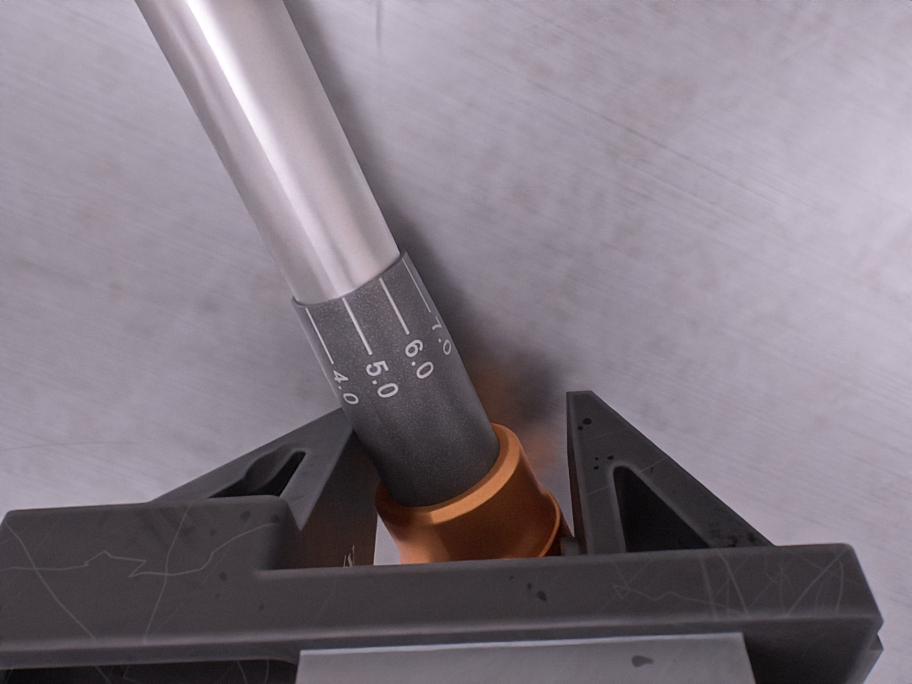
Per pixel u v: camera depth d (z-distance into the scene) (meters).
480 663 0.068
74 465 0.141
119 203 0.118
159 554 0.077
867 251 0.121
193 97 0.093
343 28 0.106
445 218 0.119
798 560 0.070
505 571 0.072
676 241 0.121
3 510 0.146
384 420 0.108
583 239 0.121
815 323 0.127
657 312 0.126
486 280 0.124
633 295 0.125
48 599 0.075
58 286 0.124
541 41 0.107
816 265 0.123
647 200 0.118
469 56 0.108
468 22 0.106
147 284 0.124
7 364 0.131
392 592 0.072
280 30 0.091
